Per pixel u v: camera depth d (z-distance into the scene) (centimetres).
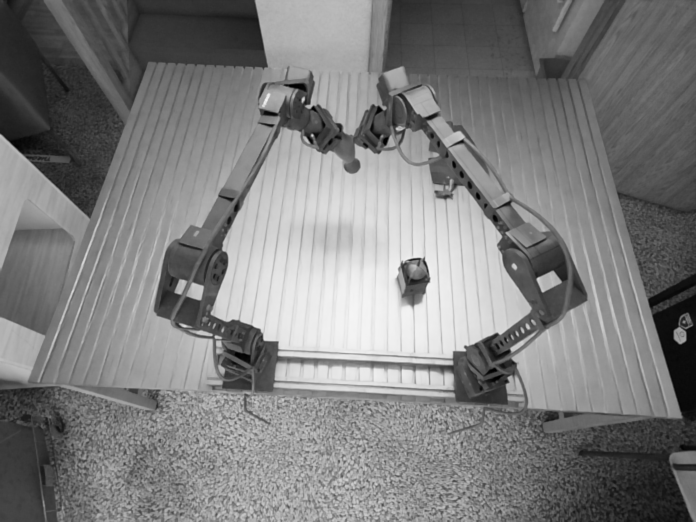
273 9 174.5
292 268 133.2
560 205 144.2
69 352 121.1
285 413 187.0
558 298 68.7
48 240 207.9
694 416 187.8
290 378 115.1
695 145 198.9
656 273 218.3
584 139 157.1
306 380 114.9
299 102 87.2
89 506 171.4
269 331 124.0
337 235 138.6
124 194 145.3
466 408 188.4
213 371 118.9
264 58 239.3
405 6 313.3
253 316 127.1
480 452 180.6
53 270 200.8
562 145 156.0
